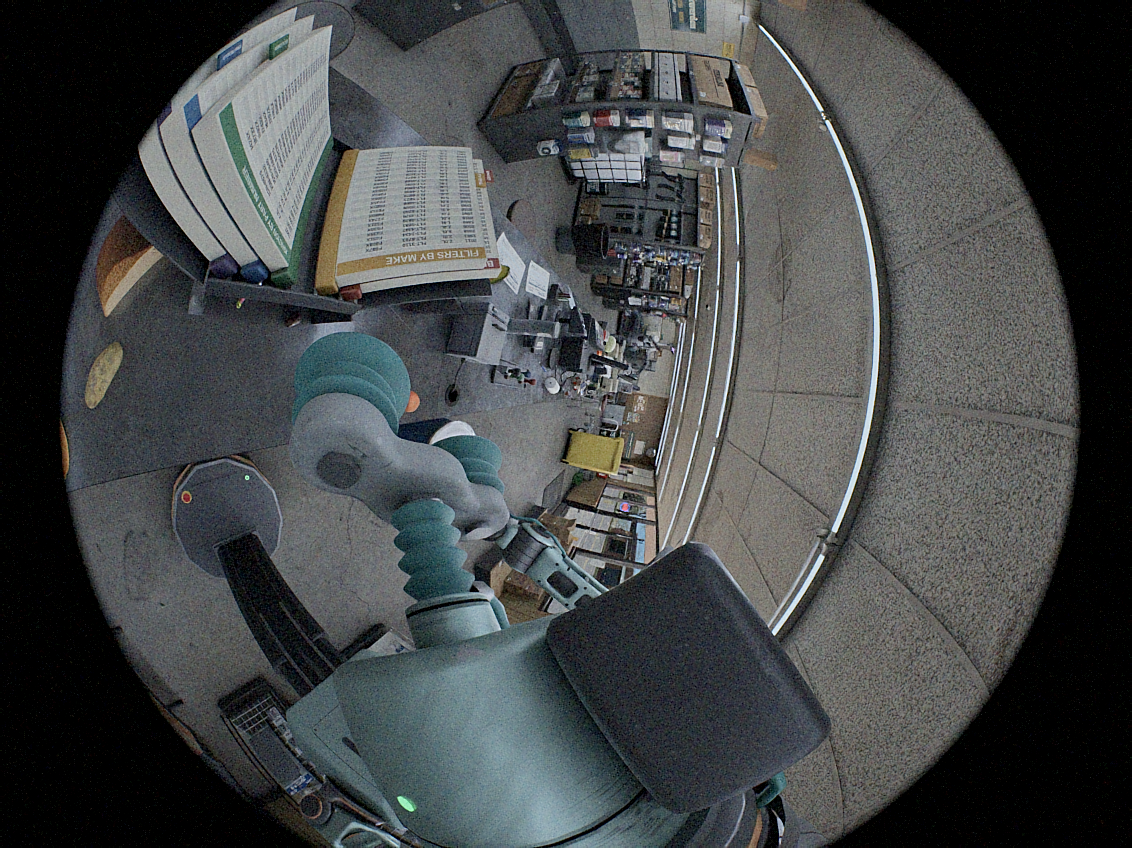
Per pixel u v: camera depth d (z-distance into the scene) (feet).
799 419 4.620
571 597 1.317
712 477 10.250
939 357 1.074
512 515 1.586
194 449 0.435
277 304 0.822
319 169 0.539
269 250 0.400
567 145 5.363
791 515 4.085
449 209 0.977
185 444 0.380
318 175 0.553
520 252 3.188
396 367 0.189
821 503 3.256
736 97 3.206
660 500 22.850
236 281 0.348
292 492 3.027
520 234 3.051
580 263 14.963
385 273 0.870
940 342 1.032
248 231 0.280
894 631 0.782
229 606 1.199
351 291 0.838
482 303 2.302
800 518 3.744
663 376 36.980
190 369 0.391
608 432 39.732
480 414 9.117
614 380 11.080
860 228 2.021
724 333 12.107
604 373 8.215
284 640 0.903
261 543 1.749
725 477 8.763
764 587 4.047
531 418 13.670
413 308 1.698
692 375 20.519
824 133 1.873
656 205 12.396
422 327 2.025
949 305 0.784
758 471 6.238
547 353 4.936
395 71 1.599
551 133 4.876
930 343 1.203
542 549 1.430
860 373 2.706
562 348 5.599
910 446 1.535
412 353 1.990
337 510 4.037
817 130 2.033
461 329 2.346
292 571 2.772
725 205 11.544
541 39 3.671
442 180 0.958
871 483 2.159
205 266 0.226
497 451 0.313
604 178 10.220
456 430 4.097
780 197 4.915
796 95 1.903
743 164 7.427
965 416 0.696
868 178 1.427
